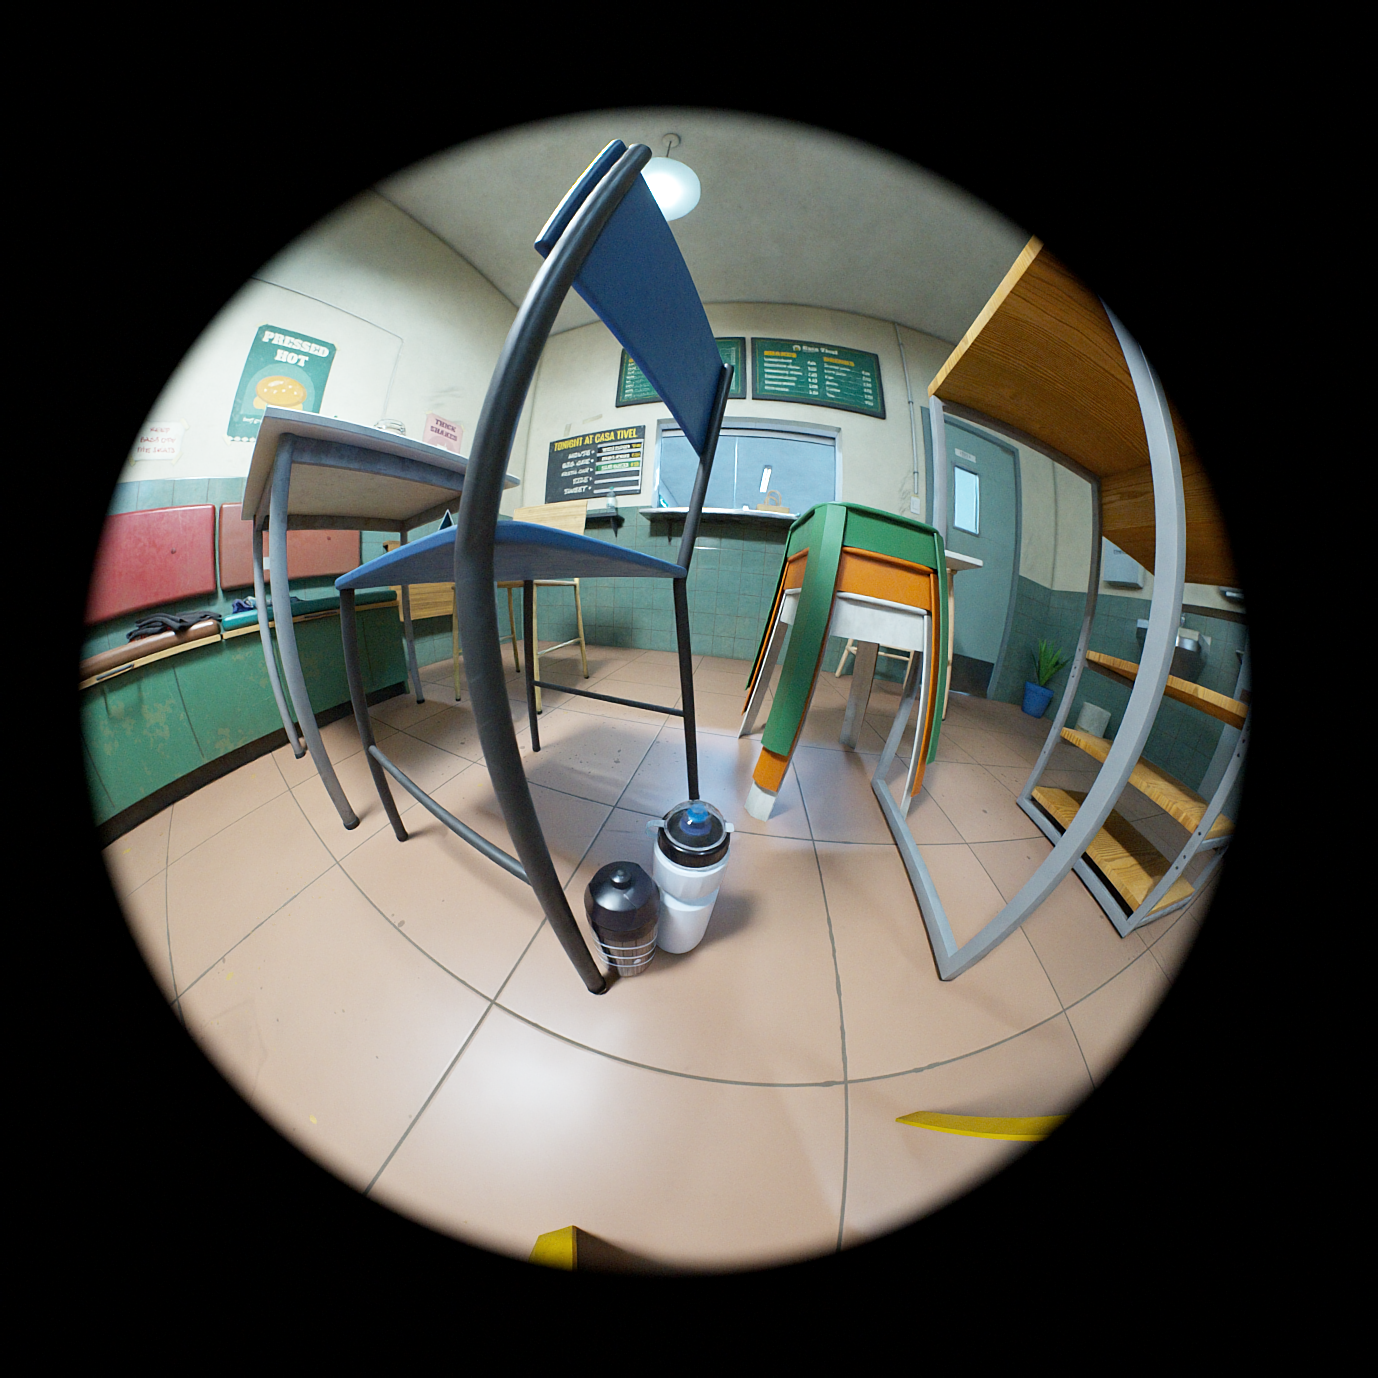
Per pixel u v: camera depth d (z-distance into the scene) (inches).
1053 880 3.75
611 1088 4.84
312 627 21.63
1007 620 51.12
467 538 4.52
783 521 57.38
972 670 59.42
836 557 15.75
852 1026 6.41
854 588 16.55
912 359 33.89
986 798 20.02
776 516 55.65
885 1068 4.02
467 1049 4.93
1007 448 33.36
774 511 71.94
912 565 15.00
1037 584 43.74
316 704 23.35
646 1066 5.86
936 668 16.24
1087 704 27.24
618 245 2.48
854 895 13.58
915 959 8.55
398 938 8.39
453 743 27.79
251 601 13.48
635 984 9.47
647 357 6.57
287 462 5.37
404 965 7.26
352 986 4.88
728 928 12.51
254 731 14.36
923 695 16.96
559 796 22.32
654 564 11.91
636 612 80.64
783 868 16.35
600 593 81.34
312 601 20.68
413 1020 5.07
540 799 21.66
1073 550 30.13
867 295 24.23
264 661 15.49
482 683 5.32
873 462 51.35
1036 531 38.70
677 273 4.60
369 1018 4.05
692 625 78.05
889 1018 6.16
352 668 10.31
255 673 14.39
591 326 50.83
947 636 15.43
